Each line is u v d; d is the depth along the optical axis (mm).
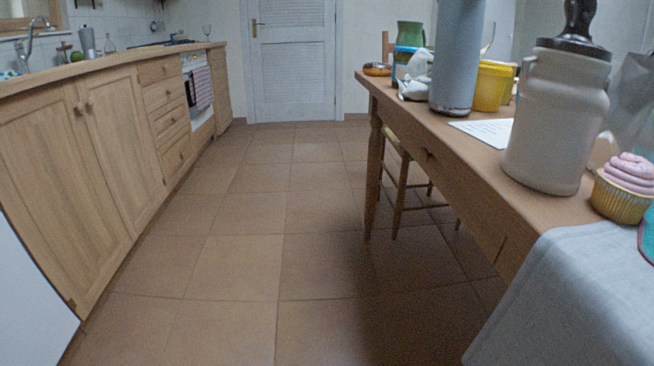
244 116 2837
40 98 556
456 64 386
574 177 206
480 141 336
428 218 1422
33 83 508
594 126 181
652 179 149
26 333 444
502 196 221
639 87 187
